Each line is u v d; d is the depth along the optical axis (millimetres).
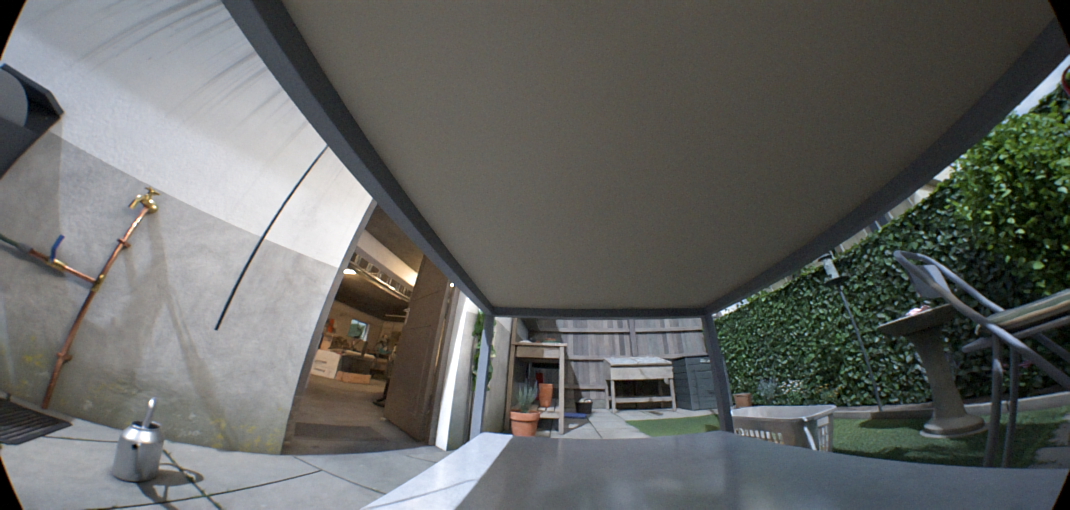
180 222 592
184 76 585
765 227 531
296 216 1018
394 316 8473
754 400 2575
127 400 313
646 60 254
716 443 726
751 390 2660
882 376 1084
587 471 587
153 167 504
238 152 819
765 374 2450
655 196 475
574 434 1925
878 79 180
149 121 476
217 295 675
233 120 801
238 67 810
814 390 1708
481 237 654
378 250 3399
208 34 653
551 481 519
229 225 760
